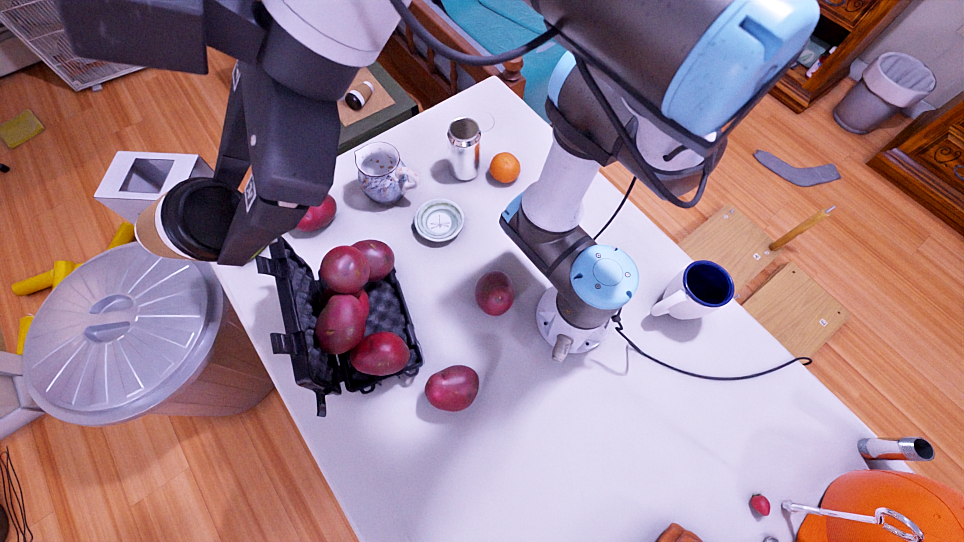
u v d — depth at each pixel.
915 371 1.438
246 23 0.184
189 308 0.922
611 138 0.377
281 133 0.202
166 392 0.872
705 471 0.618
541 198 0.522
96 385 0.842
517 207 0.585
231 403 1.187
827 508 0.578
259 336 0.688
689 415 0.652
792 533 0.585
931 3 1.720
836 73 1.900
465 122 0.767
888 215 1.724
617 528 0.583
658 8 0.159
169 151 1.764
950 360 1.459
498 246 0.773
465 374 0.605
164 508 1.201
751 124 1.924
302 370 0.505
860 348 1.470
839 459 0.629
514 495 0.598
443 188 0.826
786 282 1.540
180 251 0.297
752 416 0.654
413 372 0.670
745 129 1.909
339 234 0.775
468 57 0.182
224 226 0.307
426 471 0.608
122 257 0.973
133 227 1.562
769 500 0.603
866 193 1.770
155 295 0.920
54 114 1.839
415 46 1.633
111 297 0.919
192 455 1.264
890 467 0.626
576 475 0.611
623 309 0.726
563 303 0.599
